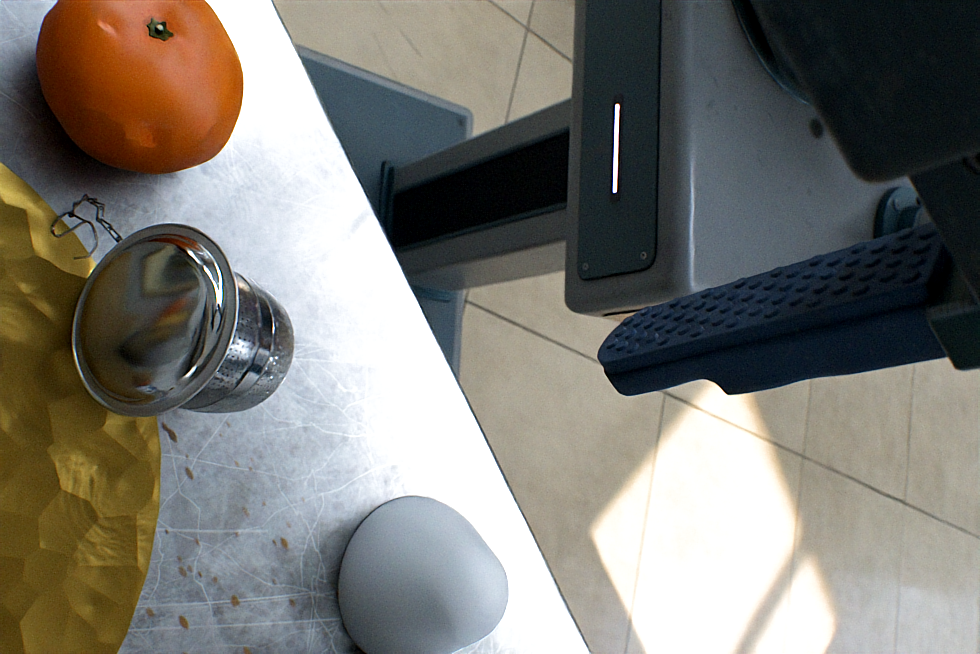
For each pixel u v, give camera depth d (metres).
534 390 1.662
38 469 0.284
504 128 0.988
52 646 0.282
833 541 2.328
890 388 2.626
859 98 0.083
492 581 0.341
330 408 0.366
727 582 2.005
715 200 0.447
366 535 0.362
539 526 1.638
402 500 0.378
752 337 0.154
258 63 0.358
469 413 0.414
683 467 1.938
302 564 0.351
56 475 0.287
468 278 1.102
